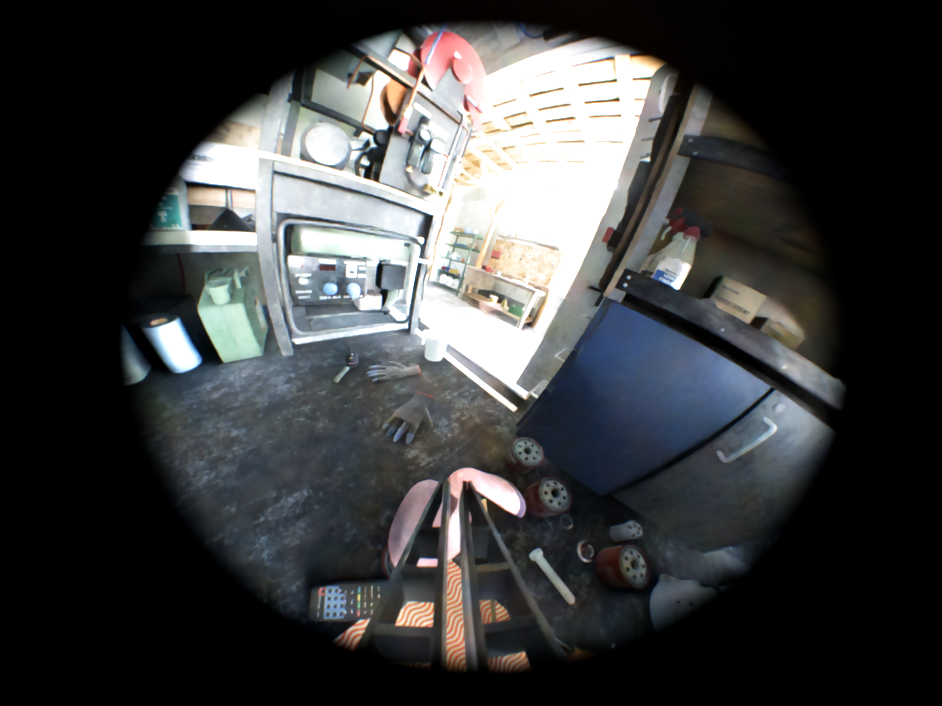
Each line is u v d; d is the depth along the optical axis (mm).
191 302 314
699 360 229
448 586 169
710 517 198
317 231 446
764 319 222
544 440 492
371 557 180
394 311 1089
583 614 132
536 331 3326
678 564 195
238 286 350
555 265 3168
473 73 294
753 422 165
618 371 334
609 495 402
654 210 217
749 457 164
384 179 432
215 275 449
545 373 947
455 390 685
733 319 179
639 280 270
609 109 792
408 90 252
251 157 258
